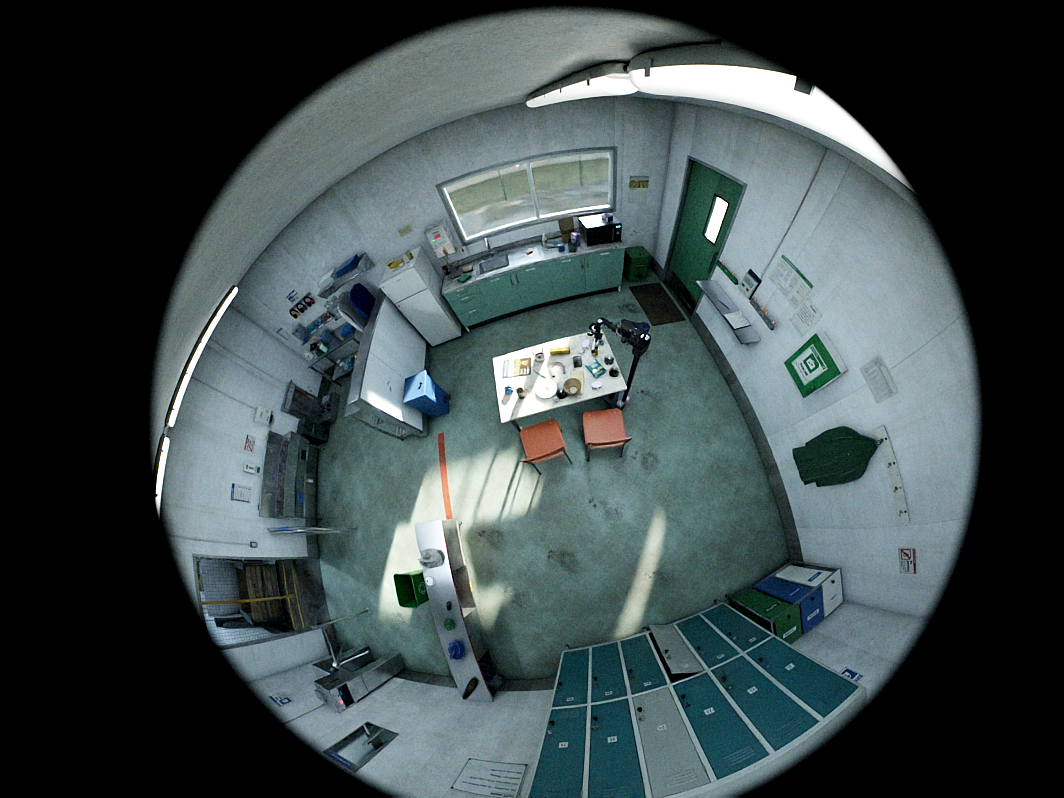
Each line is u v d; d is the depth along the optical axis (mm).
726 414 2658
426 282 2495
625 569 2203
